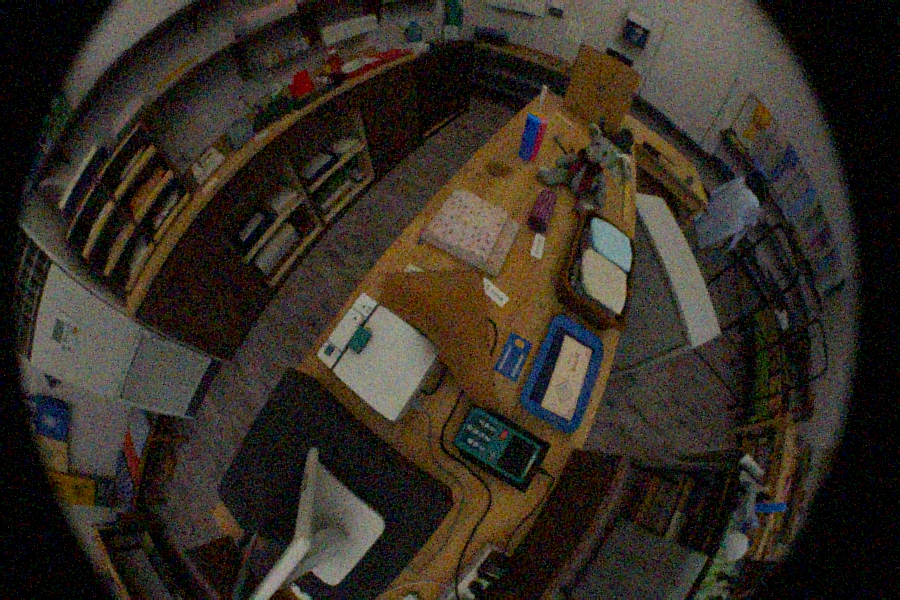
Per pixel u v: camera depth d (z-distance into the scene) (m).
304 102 1.001
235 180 0.853
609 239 0.507
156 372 0.751
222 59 0.585
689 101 1.186
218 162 0.796
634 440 1.107
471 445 0.375
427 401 0.442
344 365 0.350
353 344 0.353
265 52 0.778
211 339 1.081
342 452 0.314
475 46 1.995
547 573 0.200
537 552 0.258
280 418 0.329
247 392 1.242
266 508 0.259
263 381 1.280
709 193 1.615
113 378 0.429
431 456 0.400
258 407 1.210
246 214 1.323
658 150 0.929
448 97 2.009
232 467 0.280
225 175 0.774
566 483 0.337
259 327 1.425
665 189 1.334
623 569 0.486
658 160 0.950
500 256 0.550
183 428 1.060
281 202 1.306
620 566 0.516
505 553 0.299
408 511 0.281
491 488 0.373
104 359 0.371
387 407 0.331
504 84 2.470
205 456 1.011
